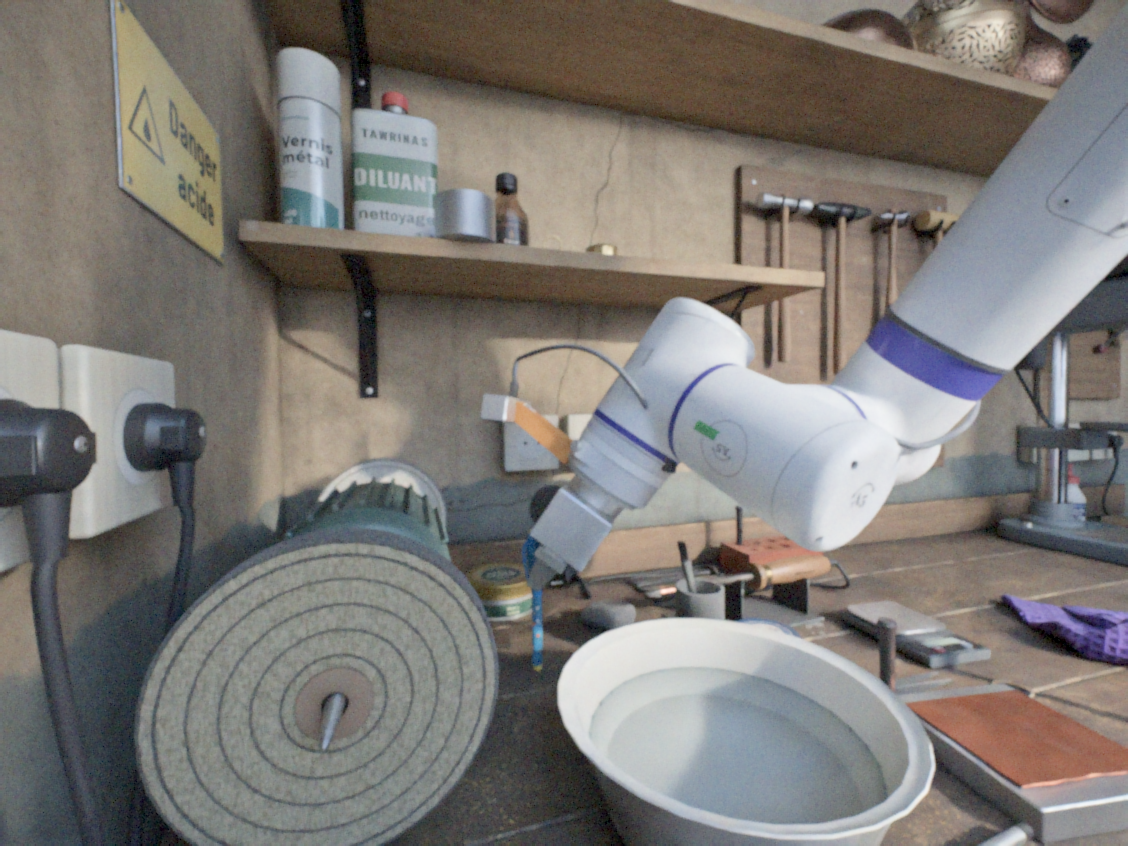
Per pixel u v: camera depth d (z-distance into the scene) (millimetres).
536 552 472
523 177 767
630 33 645
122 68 307
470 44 661
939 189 1035
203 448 267
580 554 453
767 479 339
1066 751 354
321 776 231
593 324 807
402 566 240
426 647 244
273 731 225
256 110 587
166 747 212
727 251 882
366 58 680
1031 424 1138
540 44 662
